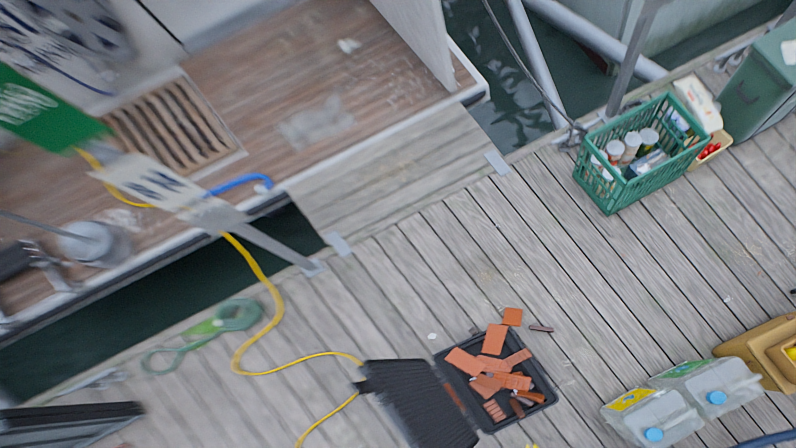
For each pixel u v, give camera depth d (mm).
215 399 1175
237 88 1239
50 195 1218
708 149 1150
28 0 969
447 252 1197
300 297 1192
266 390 1175
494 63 1709
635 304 1182
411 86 1231
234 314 1193
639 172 1137
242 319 1155
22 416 895
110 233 1154
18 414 880
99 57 1106
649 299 1183
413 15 1029
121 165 599
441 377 1072
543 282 1189
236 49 1243
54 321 1653
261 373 1168
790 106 1109
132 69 1205
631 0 1351
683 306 1182
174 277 1661
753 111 1067
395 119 1224
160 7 1254
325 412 1171
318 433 1166
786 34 951
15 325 1210
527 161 1213
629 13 1396
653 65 1320
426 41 1075
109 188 1218
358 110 1227
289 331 1187
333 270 1209
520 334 1180
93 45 1076
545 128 1689
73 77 1142
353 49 1240
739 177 1205
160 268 1664
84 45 1074
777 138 1211
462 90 1237
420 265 1195
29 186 1220
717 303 1182
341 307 1189
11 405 1291
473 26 1718
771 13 1713
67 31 1024
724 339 1175
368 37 1242
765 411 1161
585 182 1170
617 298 1185
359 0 1250
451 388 1070
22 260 1162
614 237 1197
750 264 1188
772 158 1208
